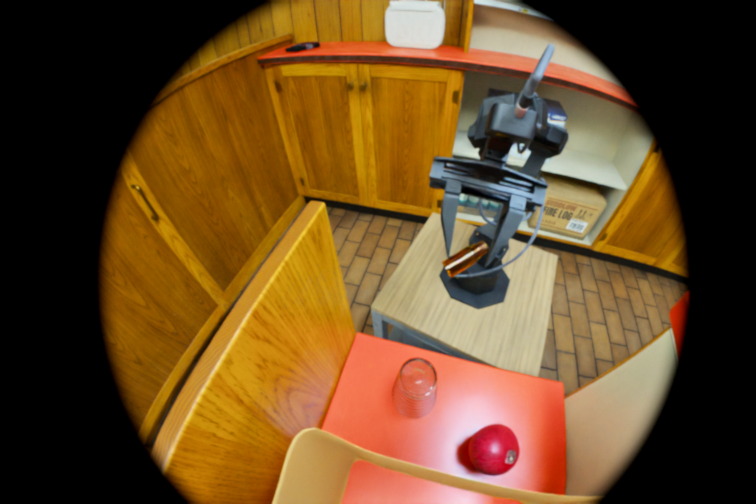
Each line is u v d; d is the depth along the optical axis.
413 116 1.160
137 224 0.679
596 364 1.108
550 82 0.882
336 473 0.309
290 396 0.303
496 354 0.652
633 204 1.131
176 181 0.879
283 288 0.247
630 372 0.304
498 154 0.300
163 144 0.784
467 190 0.348
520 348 0.660
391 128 1.230
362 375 0.484
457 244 0.891
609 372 0.347
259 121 1.224
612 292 1.354
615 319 1.249
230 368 0.192
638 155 1.028
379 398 0.459
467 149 1.277
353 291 1.364
